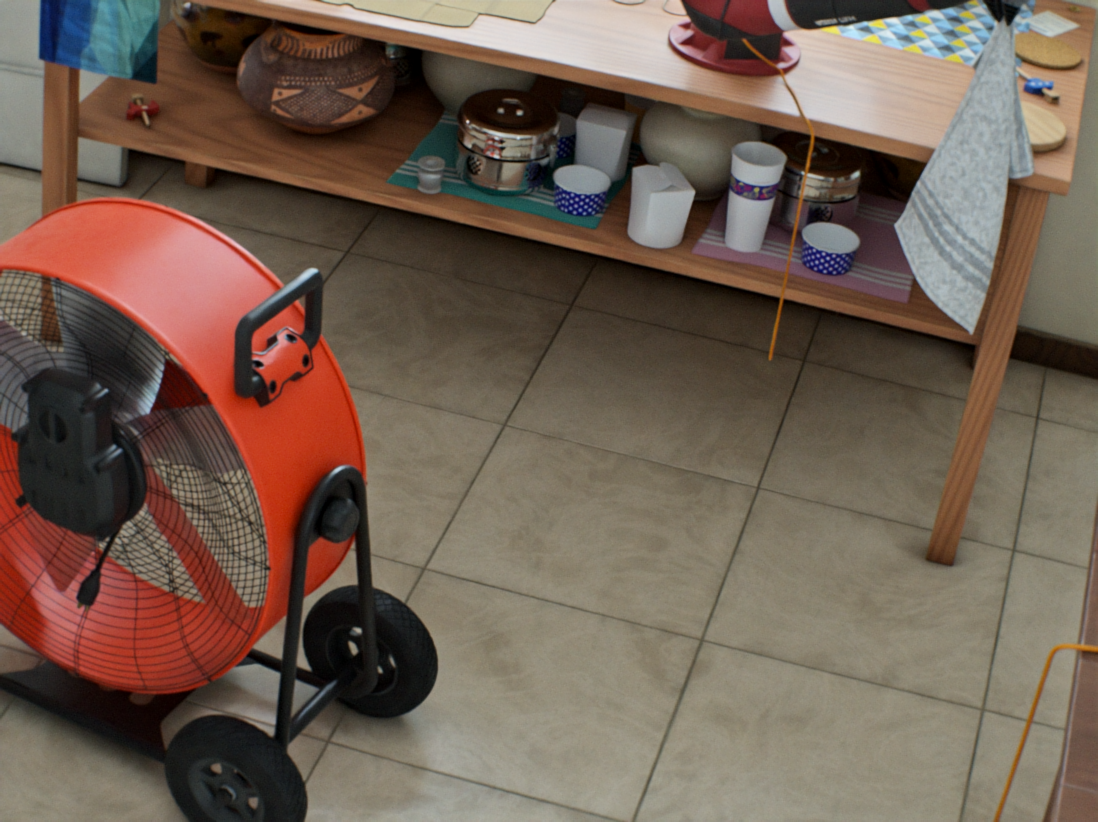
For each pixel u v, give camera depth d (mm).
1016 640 3650
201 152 3834
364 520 3025
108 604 3117
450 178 3850
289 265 4380
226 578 3063
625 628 3567
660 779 3282
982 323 3651
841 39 3695
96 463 2917
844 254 3699
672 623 3592
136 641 3231
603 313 4362
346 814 3145
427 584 3604
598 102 4167
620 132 3845
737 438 4054
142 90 4010
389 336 4205
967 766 3376
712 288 4491
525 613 3571
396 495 3793
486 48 3504
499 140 3742
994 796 3324
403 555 3659
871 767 3352
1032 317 4350
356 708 3314
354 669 3234
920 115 3483
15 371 3121
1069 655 3631
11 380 3031
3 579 3240
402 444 3919
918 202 3429
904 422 4162
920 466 4046
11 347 2984
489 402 4060
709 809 3239
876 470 4019
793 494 3928
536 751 3303
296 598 2919
